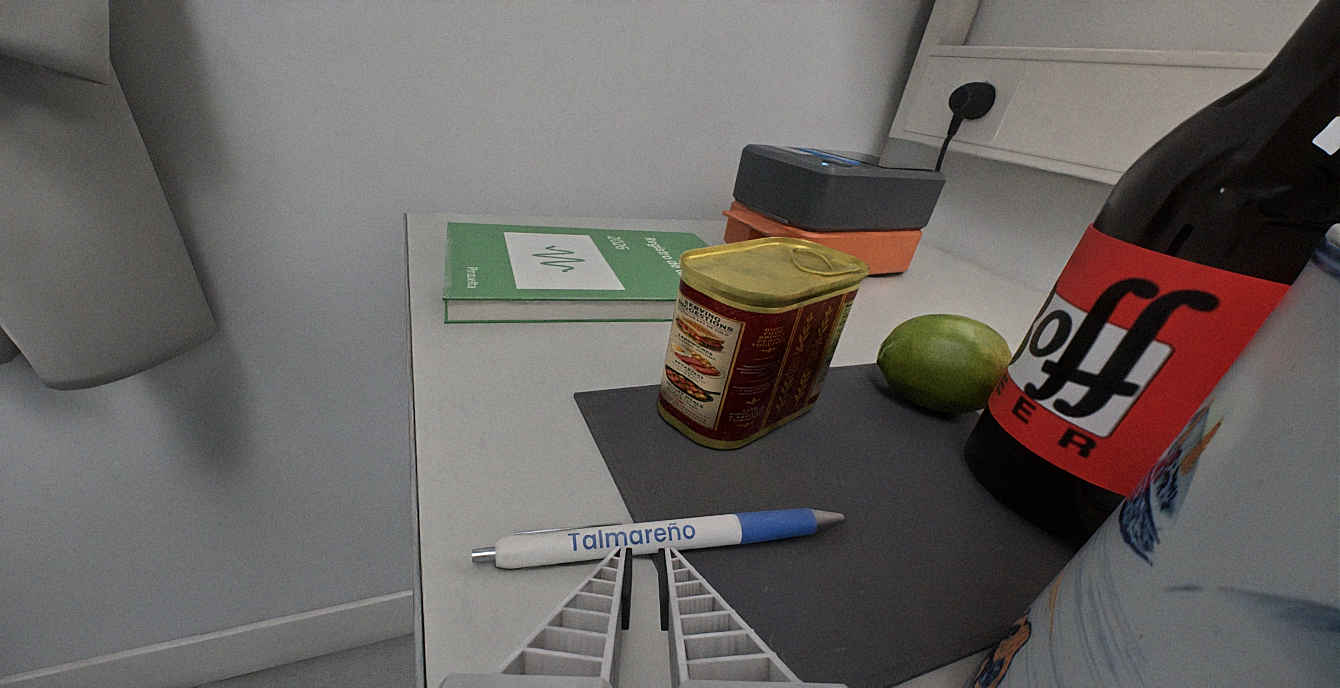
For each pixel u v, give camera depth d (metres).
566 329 0.348
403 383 0.678
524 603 0.172
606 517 0.208
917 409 0.306
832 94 0.675
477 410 0.259
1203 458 0.093
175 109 0.463
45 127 0.375
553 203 0.623
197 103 0.466
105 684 0.749
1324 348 0.076
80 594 0.675
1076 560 0.128
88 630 0.706
